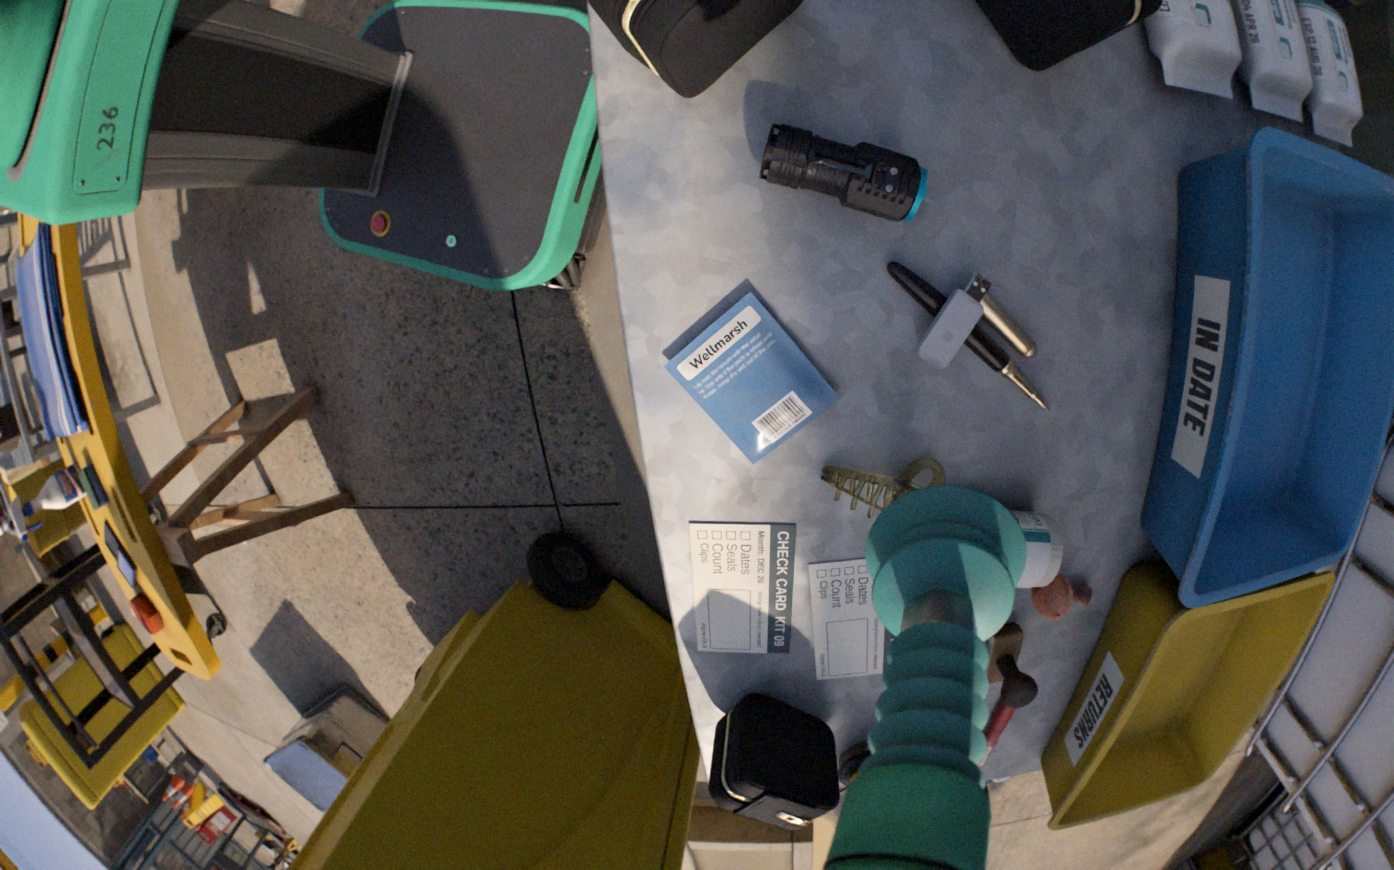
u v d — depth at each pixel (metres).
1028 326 0.286
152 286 1.073
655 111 0.258
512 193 0.714
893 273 0.273
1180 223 0.241
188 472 1.356
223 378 1.181
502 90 0.650
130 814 2.941
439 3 0.586
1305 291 0.239
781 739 0.377
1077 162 0.244
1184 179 0.225
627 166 0.271
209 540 0.787
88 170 0.123
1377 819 0.288
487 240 0.745
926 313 0.290
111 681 1.049
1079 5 0.147
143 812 3.191
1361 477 0.217
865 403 0.315
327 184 0.600
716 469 0.339
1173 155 0.230
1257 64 0.166
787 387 0.303
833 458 0.330
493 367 1.104
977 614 0.080
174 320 1.117
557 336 1.067
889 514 0.096
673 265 0.292
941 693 0.058
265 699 1.913
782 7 0.208
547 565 1.110
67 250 0.410
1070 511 0.331
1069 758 0.378
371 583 1.414
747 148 0.263
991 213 0.263
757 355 0.298
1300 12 0.134
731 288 0.295
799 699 0.418
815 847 1.810
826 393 0.307
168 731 2.855
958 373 0.302
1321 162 0.144
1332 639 0.573
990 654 0.366
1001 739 0.432
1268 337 0.259
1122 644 0.331
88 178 0.125
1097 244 0.261
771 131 0.232
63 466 1.142
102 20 0.076
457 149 0.688
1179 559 0.269
